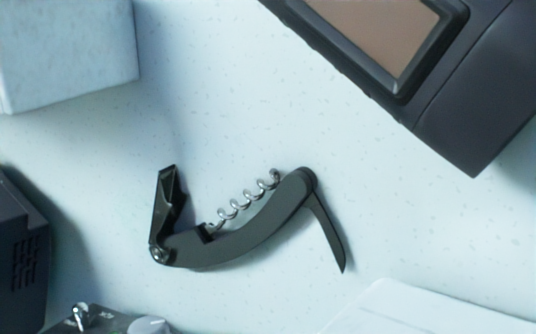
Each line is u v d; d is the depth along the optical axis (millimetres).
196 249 299
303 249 272
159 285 345
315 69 239
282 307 291
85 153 347
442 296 219
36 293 399
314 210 255
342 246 253
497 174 209
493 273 221
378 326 204
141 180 325
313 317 281
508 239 214
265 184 262
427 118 182
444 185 222
